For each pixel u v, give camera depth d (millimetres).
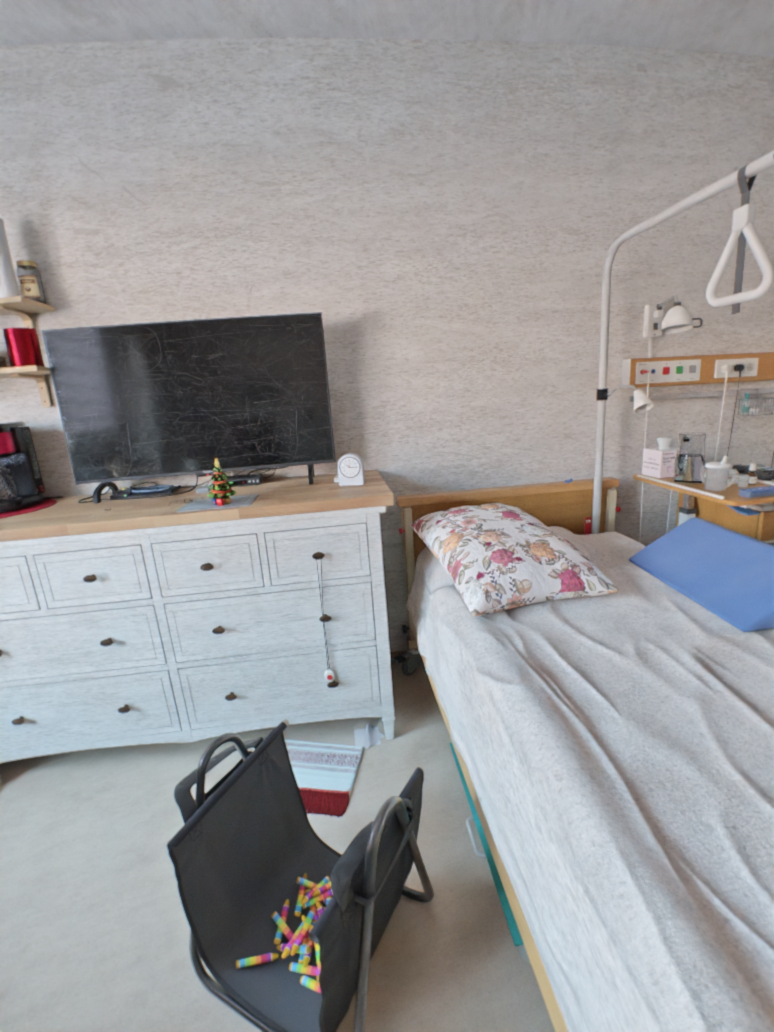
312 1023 950
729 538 1382
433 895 1159
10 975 1077
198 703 1664
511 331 2006
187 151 1695
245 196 1757
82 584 1506
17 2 1371
